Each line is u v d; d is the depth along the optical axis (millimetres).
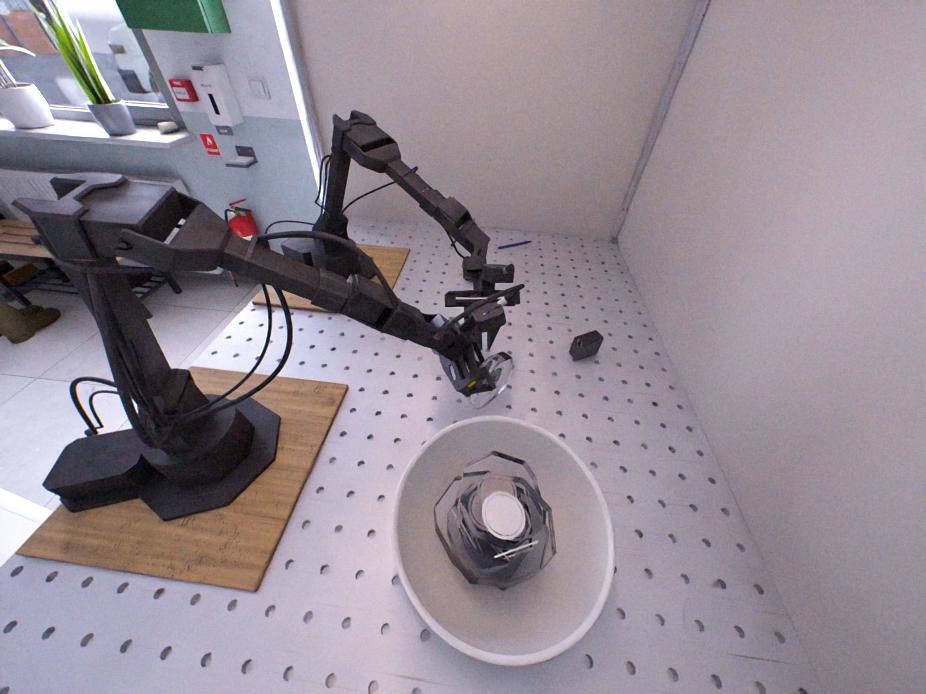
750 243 589
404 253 1076
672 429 657
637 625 439
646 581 474
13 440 1518
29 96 1667
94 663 393
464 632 370
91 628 415
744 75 649
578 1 828
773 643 431
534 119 1008
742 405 568
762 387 532
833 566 405
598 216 1185
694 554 501
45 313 2056
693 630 437
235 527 491
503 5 848
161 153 1879
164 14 1344
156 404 392
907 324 360
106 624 418
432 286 971
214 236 334
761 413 529
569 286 1001
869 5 434
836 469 414
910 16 387
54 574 457
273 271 363
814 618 420
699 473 594
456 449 531
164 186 335
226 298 2317
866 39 433
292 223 2097
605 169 1079
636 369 768
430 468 504
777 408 502
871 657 360
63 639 407
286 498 523
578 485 479
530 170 1107
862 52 436
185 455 483
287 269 380
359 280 451
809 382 458
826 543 416
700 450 626
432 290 957
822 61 490
